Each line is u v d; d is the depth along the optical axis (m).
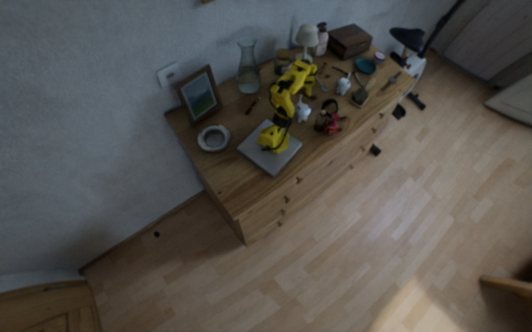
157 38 0.739
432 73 2.455
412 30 1.300
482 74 2.364
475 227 1.587
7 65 0.527
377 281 1.432
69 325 1.124
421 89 2.309
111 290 1.386
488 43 2.219
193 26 0.794
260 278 1.476
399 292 1.385
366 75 1.124
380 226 1.627
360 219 1.660
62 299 1.156
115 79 0.741
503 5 2.067
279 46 1.151
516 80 2.063
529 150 1.938
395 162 1.880
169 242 1.580
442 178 1.798
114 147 0.948
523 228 1.596
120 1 0.569
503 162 1.873
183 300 1.386
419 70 1.799
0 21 0.482
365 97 1.001
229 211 0.808
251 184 0.855
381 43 1.813
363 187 1.780
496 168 1.842
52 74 0.586
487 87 2.362
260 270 1.503
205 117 0.985
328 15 1.177
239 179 0.864
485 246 1.522
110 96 0.773
